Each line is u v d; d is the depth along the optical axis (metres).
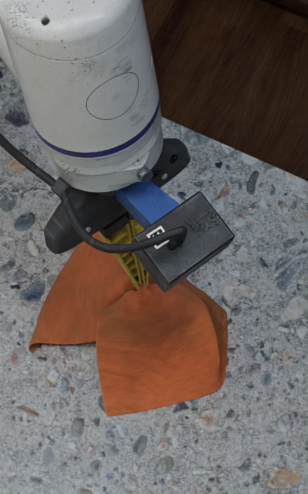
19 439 1.256
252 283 1.324
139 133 0.955
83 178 0.986
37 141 1.387
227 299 1.316
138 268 1.172
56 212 1.056
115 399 1.271
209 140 1.389
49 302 1.302
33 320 1.305
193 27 2.351
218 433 1.260
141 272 1.182
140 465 1.247
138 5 0.875
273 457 1.251
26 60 0.877
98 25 0.846
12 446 1.253
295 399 1.275
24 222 1.349
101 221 1.072
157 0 2.374
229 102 2.289
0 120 1.397
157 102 0.965
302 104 2.289
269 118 2.276
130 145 0.957
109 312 1.228
